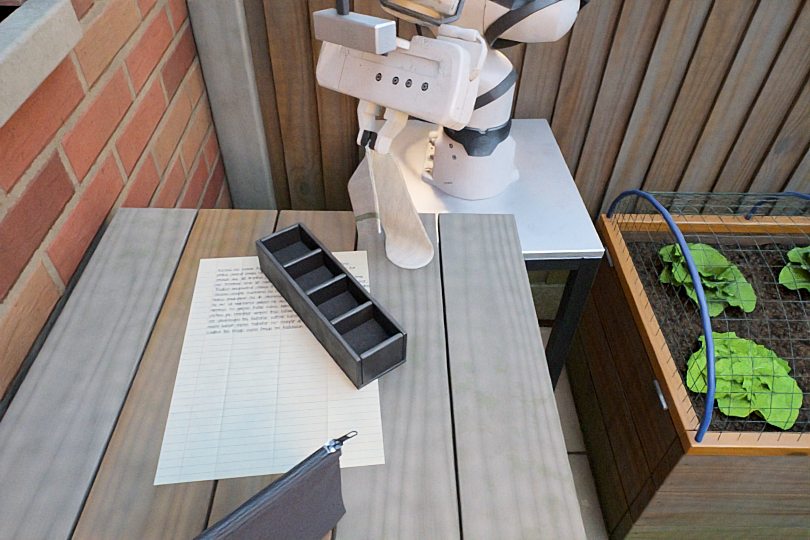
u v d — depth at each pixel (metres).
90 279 0.721
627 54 1.238
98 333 0.662
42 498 0.529
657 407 1.117
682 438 1.022
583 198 1.500
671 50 1.233
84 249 0.766
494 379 0.633
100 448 0.564
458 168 1.060
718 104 1.317
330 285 0.661
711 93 1.307
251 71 1.230
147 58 0.954
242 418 0.590
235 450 0.566
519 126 1.274
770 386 1.117
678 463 1.041
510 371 0.641
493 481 0.551
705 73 1.270
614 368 1.331
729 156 1.413
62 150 0.713
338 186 1.465
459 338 0.672
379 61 0.609
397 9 0.576
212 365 0.635
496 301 0.714
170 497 0.532
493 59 0.955
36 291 0.665
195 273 0.734
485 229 0.810
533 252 0.990
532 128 1.270
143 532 0.510
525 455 0.571
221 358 0.642
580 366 1.567
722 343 1.215
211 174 1.294
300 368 0.635
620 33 1.203
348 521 0.521
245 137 1.324
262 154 1.357
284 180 1.458
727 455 1.021
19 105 0.576
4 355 0.613
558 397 1.616
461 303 0.710
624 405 1.273
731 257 1.438
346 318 0.625
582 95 1.304
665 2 1.171
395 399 0.611
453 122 0.560
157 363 0.636
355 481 0.547
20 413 0.589
